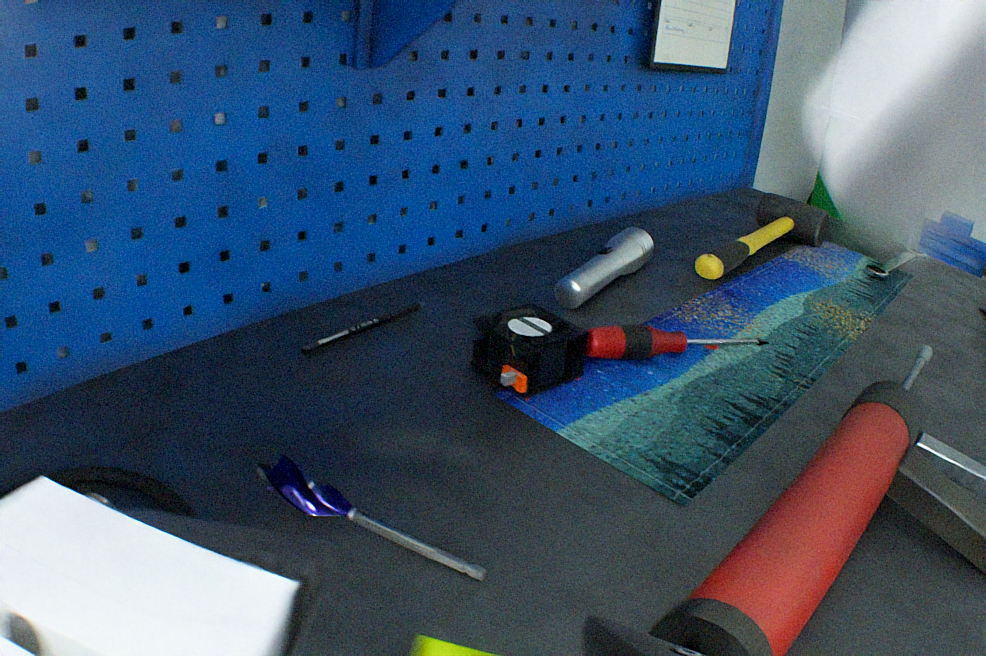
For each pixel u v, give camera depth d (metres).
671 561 0.382
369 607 0.333
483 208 0.742
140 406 0.456
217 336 0.556
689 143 1.013
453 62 0.625
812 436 0.509
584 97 0.789
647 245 0.752
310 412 0.477
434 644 0.069
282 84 0.506
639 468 0.456
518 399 0.517
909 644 0.324
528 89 0.715
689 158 1.031
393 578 0.353
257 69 0.483
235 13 0.447
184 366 0.510
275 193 0.547
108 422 0.434
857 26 1.048
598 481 0.442
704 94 0.991
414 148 0.638
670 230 0.922
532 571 0.368
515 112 0.716
